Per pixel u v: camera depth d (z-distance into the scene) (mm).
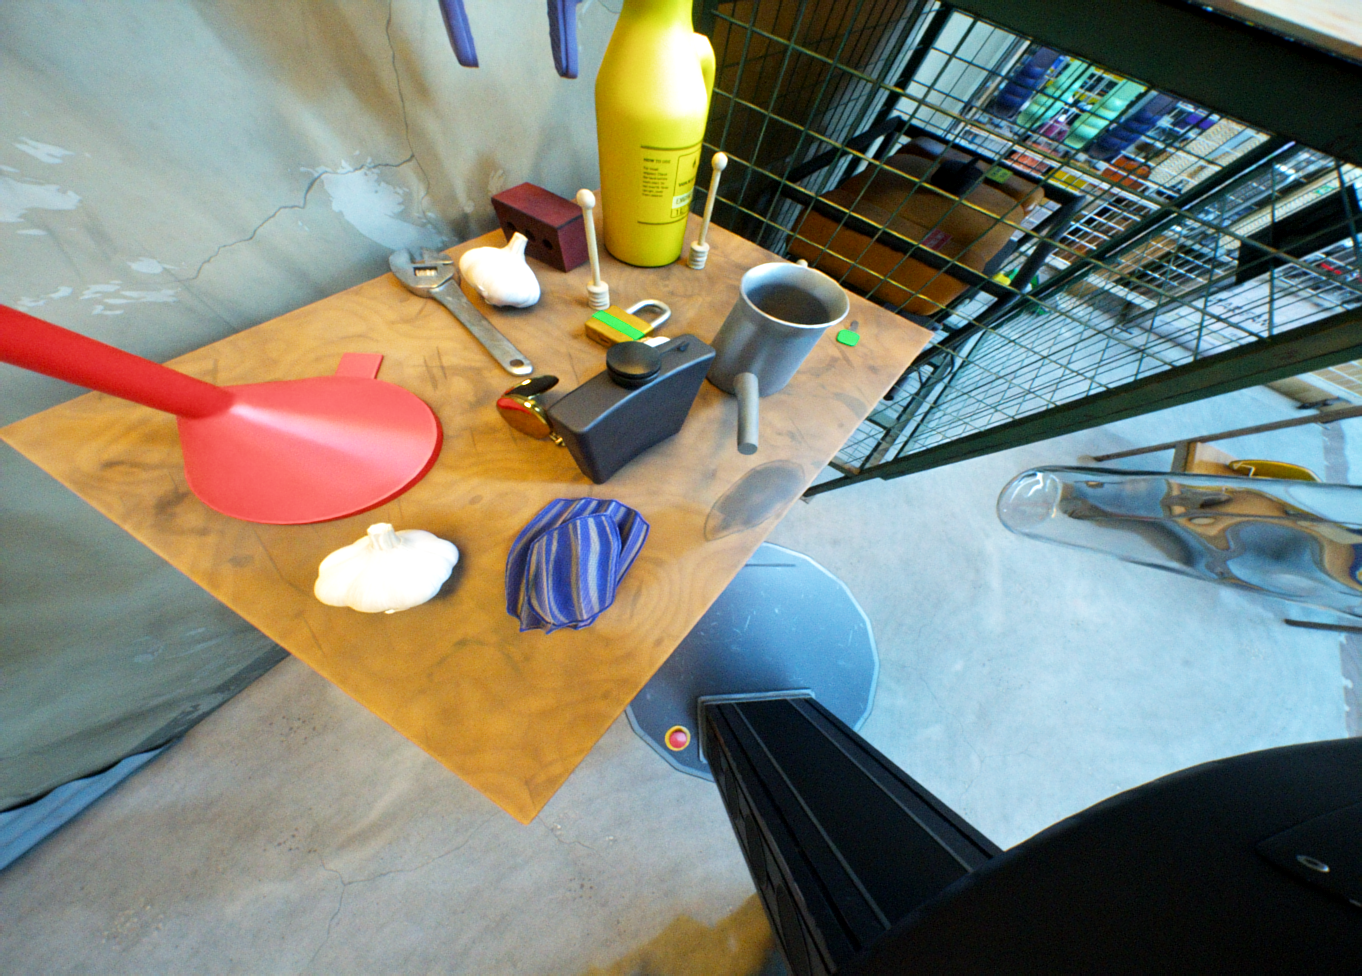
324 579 162
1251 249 473
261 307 282
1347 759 113
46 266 199
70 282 208
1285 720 1030
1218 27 203
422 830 688
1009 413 1407
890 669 935
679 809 755
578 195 223
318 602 199
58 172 181
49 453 212
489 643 203
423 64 246
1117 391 398
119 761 608
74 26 159
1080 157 1502
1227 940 72
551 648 206
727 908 702
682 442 277
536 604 198
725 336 257
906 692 917
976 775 860
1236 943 71
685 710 629
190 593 446
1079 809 860
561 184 393
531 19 270
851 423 309
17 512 268
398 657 194
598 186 431
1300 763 112
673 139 244
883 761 454
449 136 287
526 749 185
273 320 271
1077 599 1101
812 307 256
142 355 254
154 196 207
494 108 295
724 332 257
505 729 187
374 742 732
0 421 229
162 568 392
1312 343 286
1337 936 70
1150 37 216
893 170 341
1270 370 315
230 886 625
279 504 198
